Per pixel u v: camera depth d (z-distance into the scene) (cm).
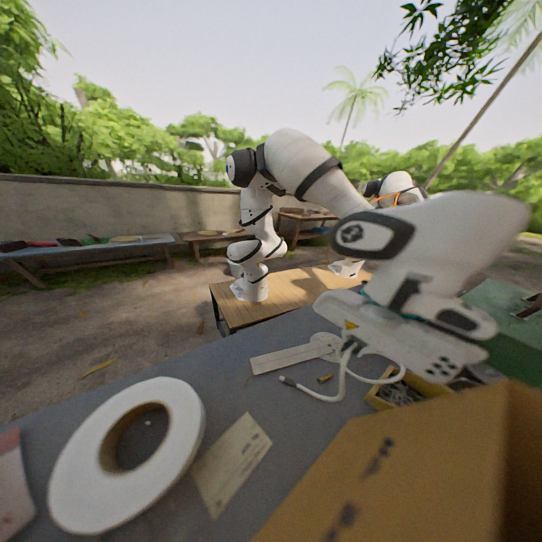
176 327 120.9
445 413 13.5
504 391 11.2
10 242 126.2
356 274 109.9
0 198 135.8
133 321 122.7
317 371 35.8
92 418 22.9
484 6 269.3
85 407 27.4
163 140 1448.3
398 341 22.8
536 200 668.9
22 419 25.5
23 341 102.4
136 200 180.1
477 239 15.7
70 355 97.0
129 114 1220.6
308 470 22.8
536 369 28.7
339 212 35.7
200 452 23.9
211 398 29.9
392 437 15.8
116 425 23.2
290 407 29.6
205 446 24.5
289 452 24.6
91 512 16.6
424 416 15.1
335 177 31.0
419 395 32.0
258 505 20.3
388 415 19.9
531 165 1047.6
